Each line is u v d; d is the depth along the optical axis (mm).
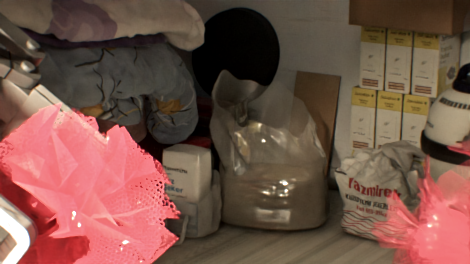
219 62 3654
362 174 3072
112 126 3087
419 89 3155
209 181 3109
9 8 2511
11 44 387
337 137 3561
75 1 2755
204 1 3746
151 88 2933
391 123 3226
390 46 3178
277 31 3606
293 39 3578
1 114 376
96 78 2747
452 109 2672
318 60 3542
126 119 2990
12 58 374
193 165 3055
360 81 3258
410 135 3198
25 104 371
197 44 3090
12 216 298
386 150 3037
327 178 3600
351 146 3318
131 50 2933
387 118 3231
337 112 3542
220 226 3205
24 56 387
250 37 3594
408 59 3155
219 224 3224
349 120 3523
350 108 3512
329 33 3499
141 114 3024
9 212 299
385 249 3025
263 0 3612
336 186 3587
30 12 2565
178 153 3075
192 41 3078
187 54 3832
